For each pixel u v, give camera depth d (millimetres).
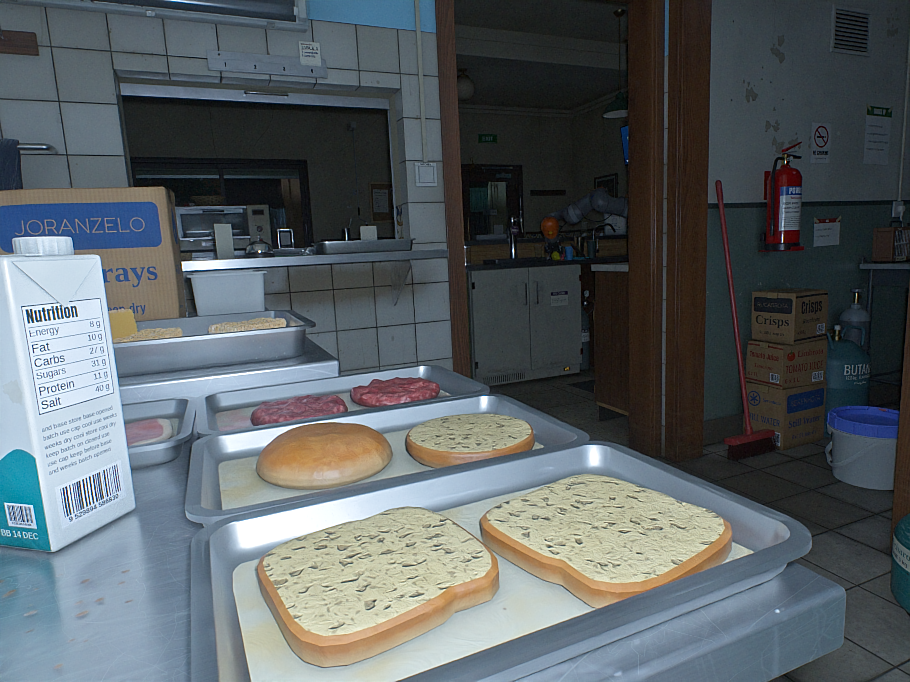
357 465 410
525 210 8530
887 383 3463
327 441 420
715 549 278
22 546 339
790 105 2874
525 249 4875
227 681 211
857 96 3058
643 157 2621
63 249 347
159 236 998
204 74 1844
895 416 2432
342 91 2102
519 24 5157
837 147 3046
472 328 4171
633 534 292
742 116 2759
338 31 1988
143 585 299
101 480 364
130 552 334
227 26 1853
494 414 501
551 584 276
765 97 2802
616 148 7809
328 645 223
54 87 1695
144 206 987
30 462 325
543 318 4364
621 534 293
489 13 4883
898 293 3408
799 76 2874
